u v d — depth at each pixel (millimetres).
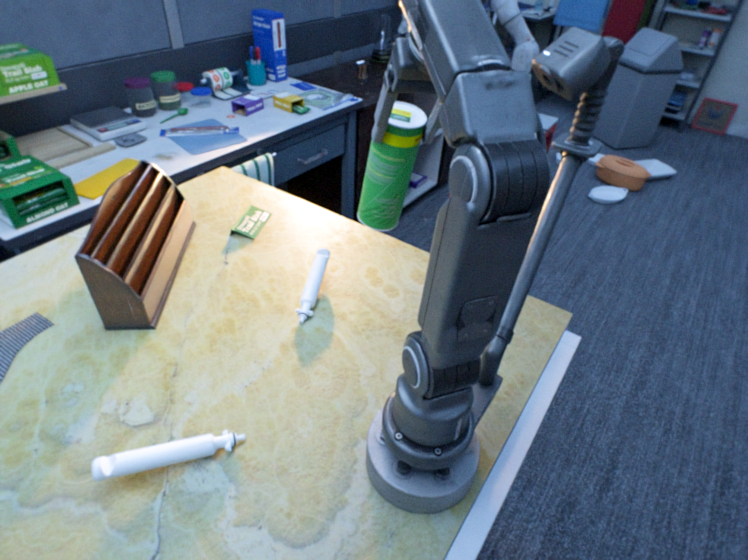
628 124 3706
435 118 578
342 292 900
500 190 317
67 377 710
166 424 658
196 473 606
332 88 2132
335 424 674
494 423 690
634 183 3215
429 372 471
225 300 864
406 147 617
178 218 950
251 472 611
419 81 496
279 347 782
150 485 590
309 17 2166
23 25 1318
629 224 2917
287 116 1669
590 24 3930
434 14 343
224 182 1212
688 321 2237
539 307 899
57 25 1384
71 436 635
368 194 685
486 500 603
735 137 4251
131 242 803
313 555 538
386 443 568
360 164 2157
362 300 886
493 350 596
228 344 781
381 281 933
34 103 1415
